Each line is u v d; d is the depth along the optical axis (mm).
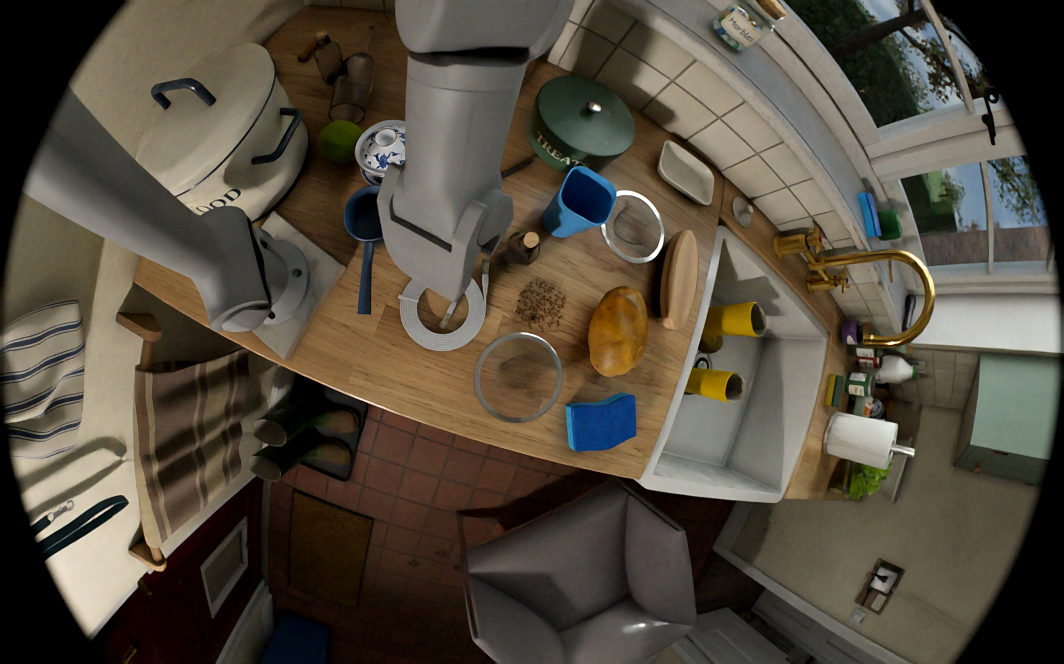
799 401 692
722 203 507
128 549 177
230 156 180
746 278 617
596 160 370
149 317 278
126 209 56
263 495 1028
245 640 625
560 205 320
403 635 1221
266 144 218
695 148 475
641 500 955
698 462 807
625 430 430
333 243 340
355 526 1159
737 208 510
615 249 414
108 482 172
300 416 917
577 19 295
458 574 1301
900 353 627
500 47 111
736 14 205
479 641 594
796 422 679
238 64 140
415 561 1242
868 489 682
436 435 1258
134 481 250
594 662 777
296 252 303
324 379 345
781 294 597
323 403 1118
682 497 1647
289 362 331
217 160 166
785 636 1607
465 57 110
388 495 1206
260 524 1007
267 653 669
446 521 1279
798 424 671
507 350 407
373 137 288
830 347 660
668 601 810
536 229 410
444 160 155
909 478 732
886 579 557
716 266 514
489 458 1323
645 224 436
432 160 156
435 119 132
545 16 93
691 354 503
